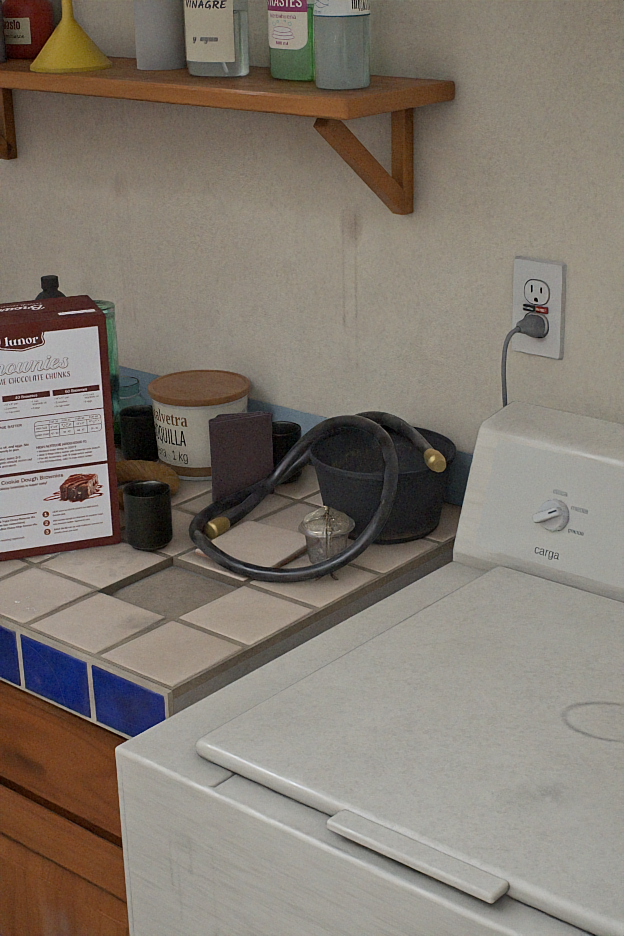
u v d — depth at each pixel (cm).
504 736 134.2
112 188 220.9
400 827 121.7
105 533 184.6
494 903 115.4
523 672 145.0
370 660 147.9
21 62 208.5
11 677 168.5
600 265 172.4
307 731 135.8
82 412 178.7
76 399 177.9
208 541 180.0
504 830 120.8
